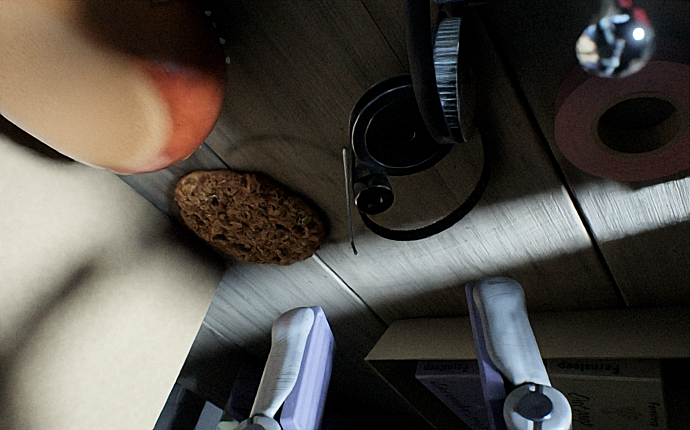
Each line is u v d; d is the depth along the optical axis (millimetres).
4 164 272
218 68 196
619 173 210
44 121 206
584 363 299
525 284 305
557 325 303
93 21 168
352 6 198
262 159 277
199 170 295
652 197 233
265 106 248
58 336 275
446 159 246
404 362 379
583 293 298
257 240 316
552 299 310
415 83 144
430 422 408
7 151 275
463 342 323
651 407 302
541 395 104
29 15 168
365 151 217
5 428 250
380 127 210
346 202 287
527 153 231
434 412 411
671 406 367
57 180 291
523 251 283
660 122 203
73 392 276
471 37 183
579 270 284
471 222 275
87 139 209
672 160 199
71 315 282
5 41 179
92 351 287
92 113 197
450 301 338
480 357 118
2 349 255
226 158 284
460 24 167
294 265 350
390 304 359
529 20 186
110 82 183
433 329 343
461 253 297
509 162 238
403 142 217
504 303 128
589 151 206
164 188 319
